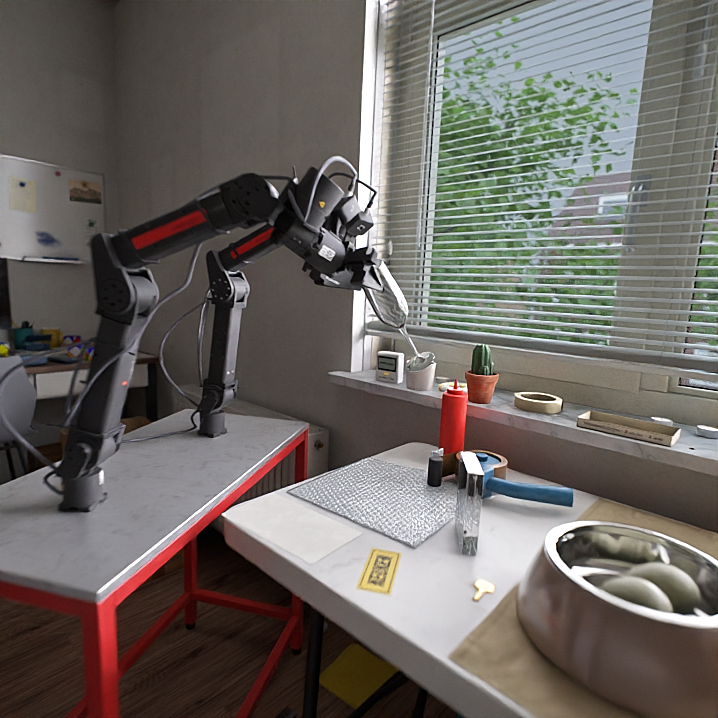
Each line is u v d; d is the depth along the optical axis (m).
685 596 0.507
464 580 0.635
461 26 1.300
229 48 1.738
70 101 2.303
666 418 1.001
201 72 1.879
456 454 0.961
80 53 2.306
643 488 0.933
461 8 1.267
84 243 2.422
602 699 0.456
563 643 0.488
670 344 0.937
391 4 1.362
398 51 1.420
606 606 0.468
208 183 1.914
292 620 1.374
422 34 1.355
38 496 0.821
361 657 1.404
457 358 1.369
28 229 2.241
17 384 1.733
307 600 0.641
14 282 2.239
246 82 1.687
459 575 0.645
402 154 1.455
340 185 1.419
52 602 0.602
